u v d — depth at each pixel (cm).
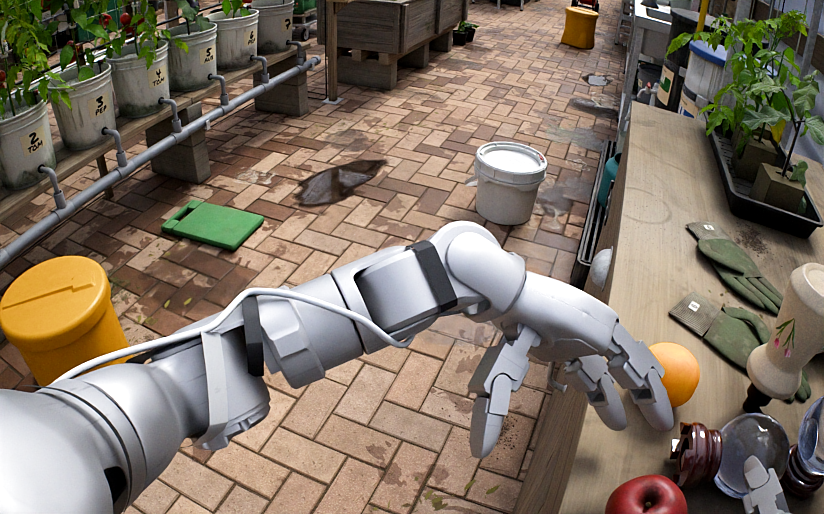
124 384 22.3
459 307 37.0
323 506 123.7
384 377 159.8
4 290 180.3
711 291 61.6
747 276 62.6
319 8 333.1
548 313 35.2
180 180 253.1
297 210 232.8
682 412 46.4
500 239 219.6
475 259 34.7
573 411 63.5
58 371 120.1
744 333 53.8
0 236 211.0
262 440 138.9
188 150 239.0
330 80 330.2
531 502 73.4
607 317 35.4
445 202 241.5
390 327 33.2
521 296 35.8
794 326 37.0
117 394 21.2
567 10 492.0
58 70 230.3
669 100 180.3
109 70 181.6
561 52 482.1
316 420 145.6
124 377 22.9
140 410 21.8
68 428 16.7
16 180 157.8
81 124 178.4
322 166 266.0
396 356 166.8
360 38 335.0
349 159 272.7
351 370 161.4
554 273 202.4
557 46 501.3
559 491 46.6
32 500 12.4
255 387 31.3
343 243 213.8
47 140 163.3
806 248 71.0
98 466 16.5
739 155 88.0
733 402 46.9
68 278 129.0
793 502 36.1
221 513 119.4
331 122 311.5
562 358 39.2
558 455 61.8
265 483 127.9
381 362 164.6
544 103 355.0
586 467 42.1
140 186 248.3
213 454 133.7
